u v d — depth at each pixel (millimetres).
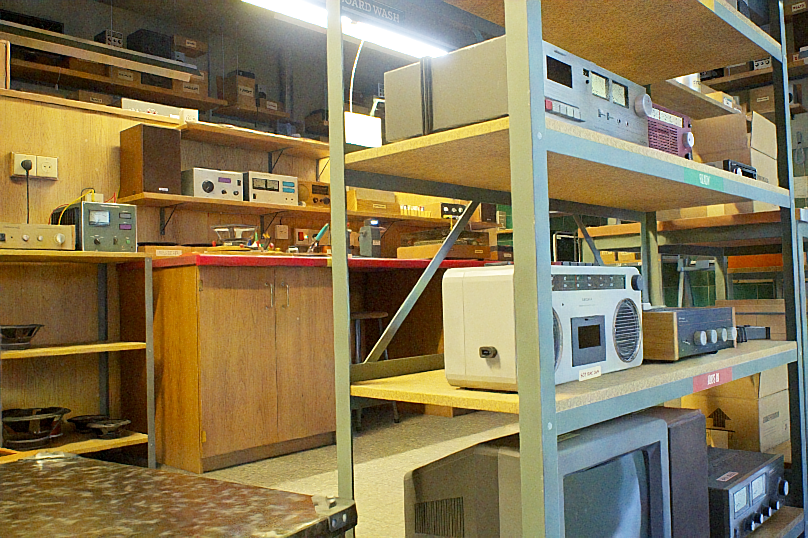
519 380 940
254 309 2917
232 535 959
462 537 1092
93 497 1162
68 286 3051
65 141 3069
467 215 1468
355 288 4219
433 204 4514
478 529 1054
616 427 1150
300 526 991
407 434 3403
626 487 1125
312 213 3799
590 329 1206
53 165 2994
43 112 3008
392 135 1147
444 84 1076
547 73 1096
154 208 3356
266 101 6382
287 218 3920
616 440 1098
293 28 6340
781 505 1748
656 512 1198
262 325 2942
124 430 2980
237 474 2714
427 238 4754
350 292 4232
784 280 1815
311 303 3135
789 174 1781
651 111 1263
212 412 2754
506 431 3405
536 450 921
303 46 6806
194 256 2740
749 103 5940
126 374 3147
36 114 2987
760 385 2004
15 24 4404
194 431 2750
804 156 5629
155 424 2963
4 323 2860
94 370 3115
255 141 3576
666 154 1245
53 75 5149
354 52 7018
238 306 2863
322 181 4115
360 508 2238
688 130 1506
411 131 1120
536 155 936
